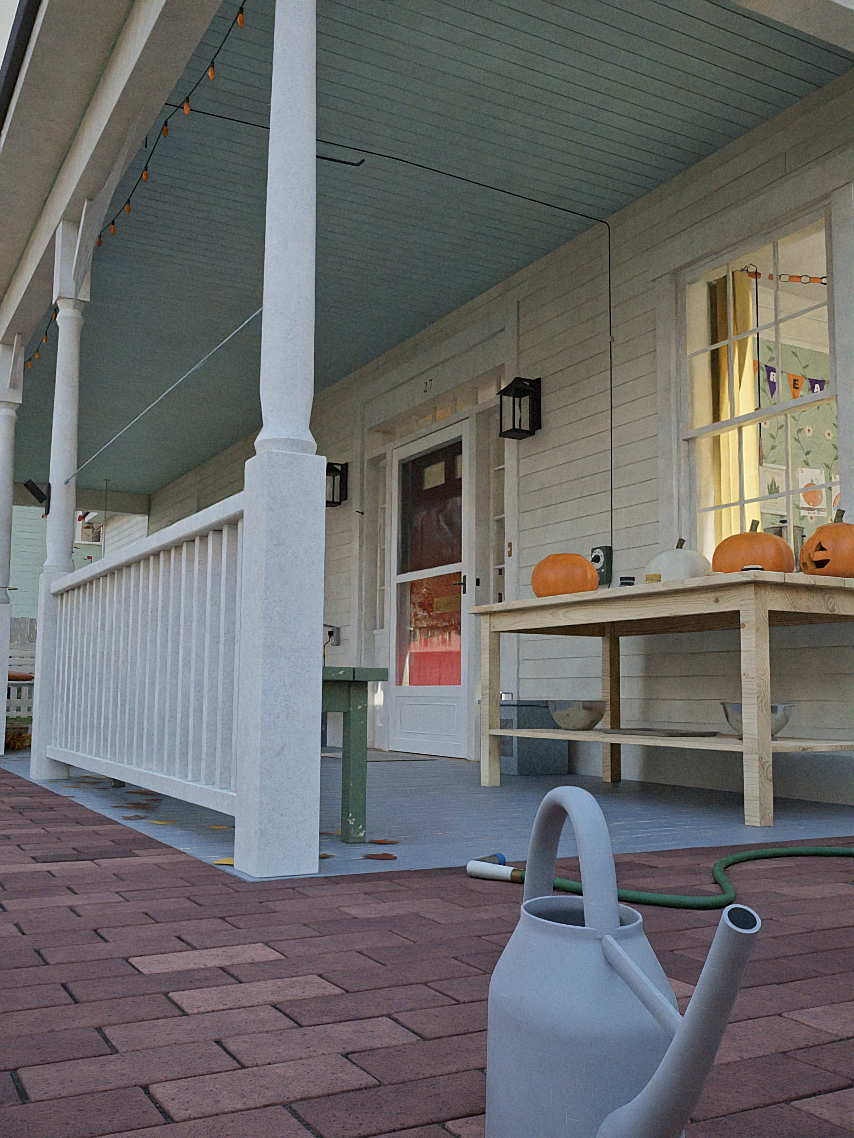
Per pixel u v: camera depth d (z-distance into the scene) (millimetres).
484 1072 1101
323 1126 950
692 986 1419
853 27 3435
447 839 2844
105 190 4598
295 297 2388
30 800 3760
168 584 3205
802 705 4116
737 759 4376
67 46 4016
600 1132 751
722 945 589
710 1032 617
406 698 6999
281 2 2482
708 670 4563
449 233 5581
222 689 2647
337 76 4172
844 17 3385
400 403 7302
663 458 4871
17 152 4810
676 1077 645
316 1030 1222
